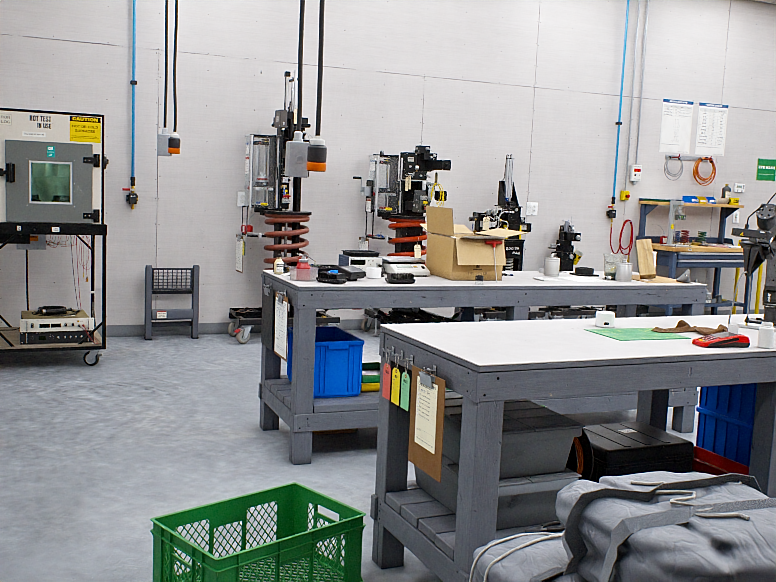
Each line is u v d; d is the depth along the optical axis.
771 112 10.001
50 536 3.313
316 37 7.742
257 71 7.571
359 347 4.451
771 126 10.028
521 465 2.809
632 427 3.466
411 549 2.913
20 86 6.838
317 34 7.743
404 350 2.952
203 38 7.352
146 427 4.787
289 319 7.437
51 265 7.097
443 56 8.261
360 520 2.992
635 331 3.201
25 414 4.937
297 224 7.505
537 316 8.455
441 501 3.021
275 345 4.480
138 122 7.228
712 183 9.784
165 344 7.141
